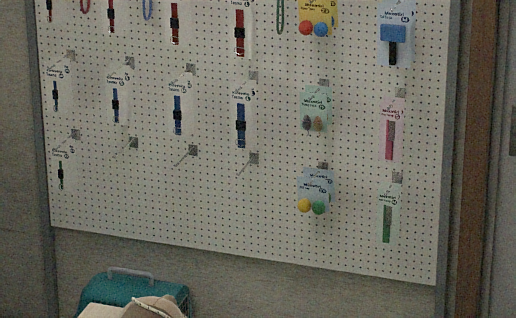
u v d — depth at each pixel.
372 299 4.535
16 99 4.681
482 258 4.406
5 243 4.931
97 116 4.566
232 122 4.272
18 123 4.716
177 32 4.207
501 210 4.351
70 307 4.948
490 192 4.317
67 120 4.609
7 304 5.035
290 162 4.401
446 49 4.089
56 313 4.934
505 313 4.486
